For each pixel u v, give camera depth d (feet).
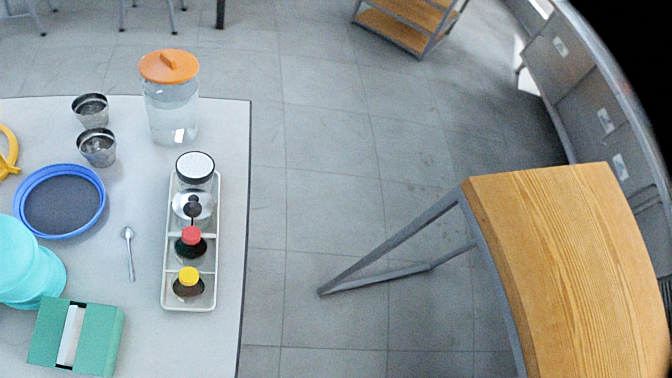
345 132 5.688
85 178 2.781
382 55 6.192
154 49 6.282
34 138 2.916
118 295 2.560
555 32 4.441
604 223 1.820
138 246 2.643
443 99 5.891
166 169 2.792
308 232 5.260
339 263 5.131
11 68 6.318
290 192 5.426
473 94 5.943
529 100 5.946
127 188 2.761
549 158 5.543
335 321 4.928
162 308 2.529
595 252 1.768
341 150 5.598
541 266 1.764
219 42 6.295
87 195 2.744
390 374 4.706
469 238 5.162
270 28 6.399
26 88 6.143
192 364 2.429
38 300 2.393
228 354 2.438
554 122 5.241
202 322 2.497
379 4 5.612
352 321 4.918
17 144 2.888
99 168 2.814
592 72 3.931
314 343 4.864
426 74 6.065
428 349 4.765
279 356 4.840
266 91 5.936
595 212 1.843
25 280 2.014
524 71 6.204
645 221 3.272
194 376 2.409
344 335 4.874
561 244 1.794
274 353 4.852
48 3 6.482
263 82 5.993
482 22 6.681
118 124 2.917
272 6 6.614
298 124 5.740
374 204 5.345
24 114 2.990
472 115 5.795
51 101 3.015
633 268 1.721
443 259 4.629
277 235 5.262
